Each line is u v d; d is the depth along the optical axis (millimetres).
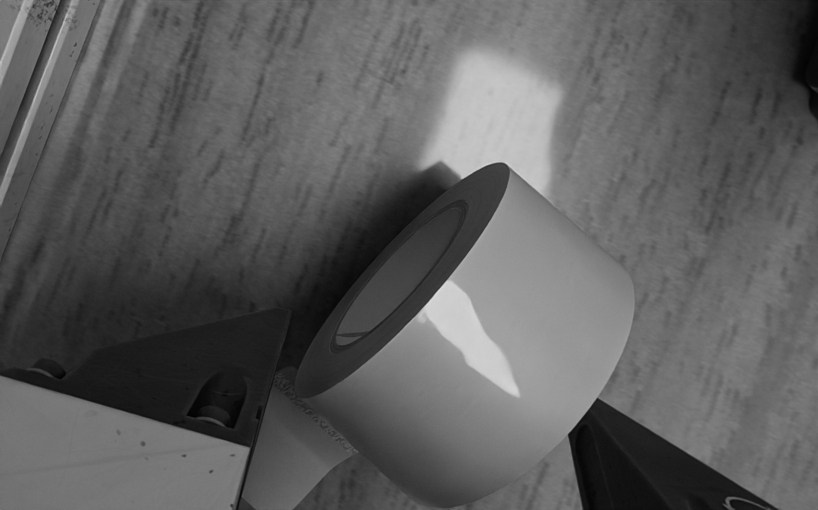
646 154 190
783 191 188
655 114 190
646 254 191
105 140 201
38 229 202
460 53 193
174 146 199
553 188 192
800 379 188
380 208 195
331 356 146
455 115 193
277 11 196
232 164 198
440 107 194
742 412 190
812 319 188
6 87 165
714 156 189
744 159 188
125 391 93
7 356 204
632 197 191
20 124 185
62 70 192
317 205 197
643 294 191
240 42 197
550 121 192
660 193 190
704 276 190
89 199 201
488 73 193
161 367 104
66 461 77
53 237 202
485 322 116
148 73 199
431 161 194
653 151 190
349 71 195
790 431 189
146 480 77
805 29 187
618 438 121
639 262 191
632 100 190
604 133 191
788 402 189
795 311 188
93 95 201
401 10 194
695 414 191
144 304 201
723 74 188
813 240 188
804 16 187
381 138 195
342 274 197
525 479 194
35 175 202
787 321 188
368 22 195
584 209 192
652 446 121
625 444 119
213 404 102
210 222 199
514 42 192
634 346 191
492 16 192
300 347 198
